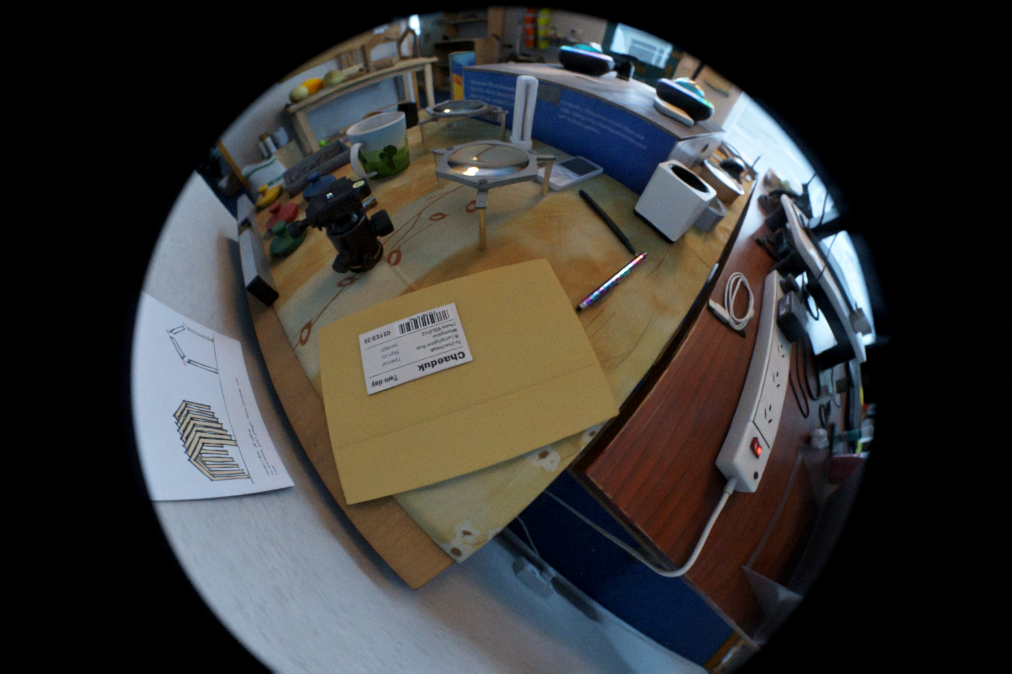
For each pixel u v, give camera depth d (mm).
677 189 215
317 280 244
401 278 247
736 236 330
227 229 288
